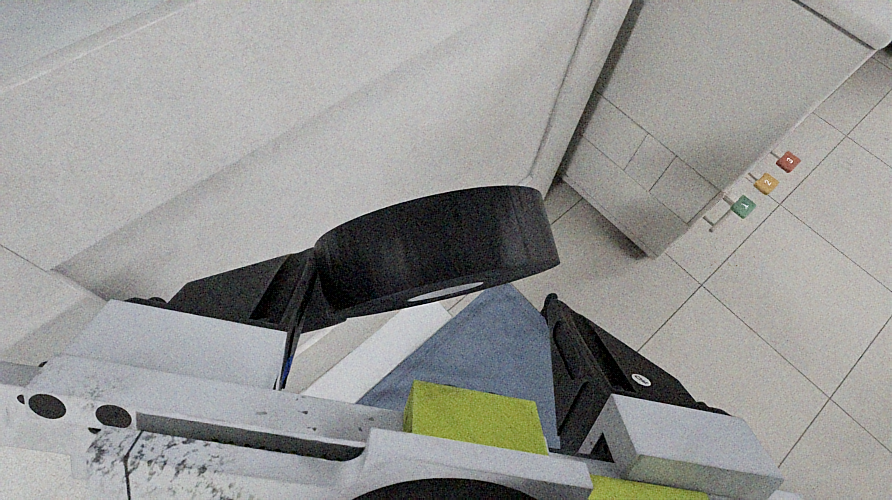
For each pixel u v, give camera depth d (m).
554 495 0.099
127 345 0.112
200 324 0.124
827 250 1.474
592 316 1.352
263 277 0.156
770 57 0.847
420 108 0.691
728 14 0.857
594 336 0.181
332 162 0.644
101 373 0.103
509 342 0.374
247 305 0.139
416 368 0.363
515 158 1.092
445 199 0.148
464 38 0.641
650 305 1.374
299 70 0.475
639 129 1.162
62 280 0.469
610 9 0.834
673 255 1.443
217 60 0.408
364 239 0.151
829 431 1.255
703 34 0.912
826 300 1.406
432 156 0.820
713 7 0.870
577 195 1.513
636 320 1.354
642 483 0.129
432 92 0.682
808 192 1.559
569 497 0.099
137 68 0.369
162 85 0.392
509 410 0.110
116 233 0.488
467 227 0.147
